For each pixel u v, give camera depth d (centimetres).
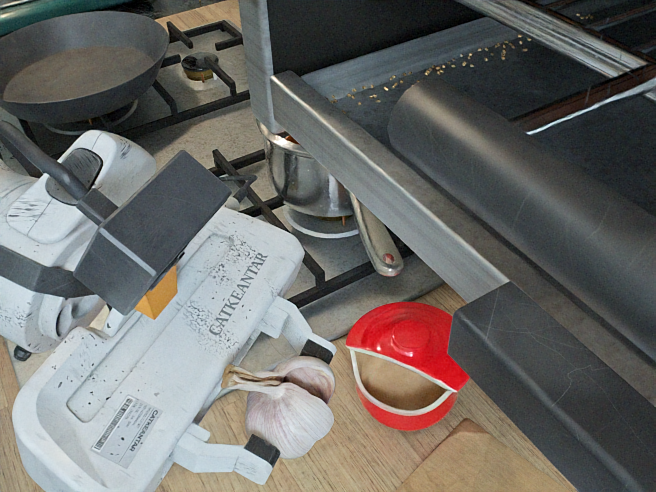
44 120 85.6
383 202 28.9
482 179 14.2
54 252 33.0
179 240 28.5
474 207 14.8
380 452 55.7
